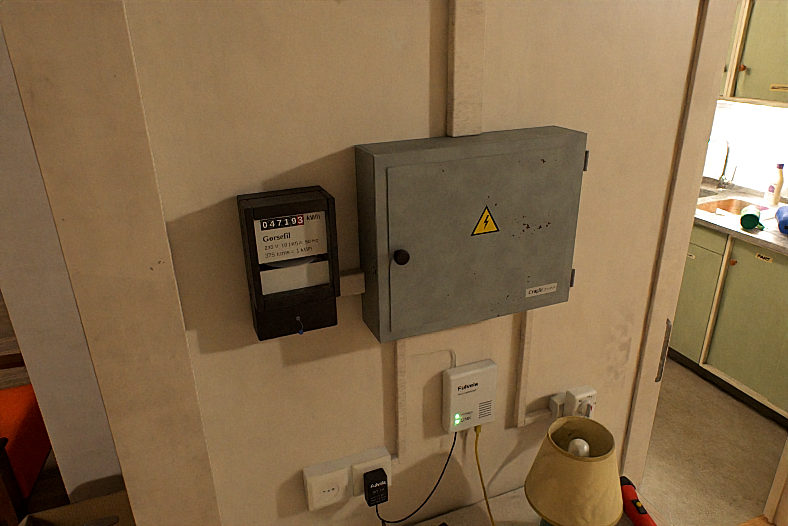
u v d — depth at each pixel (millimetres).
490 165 943
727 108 3301
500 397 1290
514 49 990
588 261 1240
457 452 1302
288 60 856
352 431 1163
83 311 740
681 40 1118
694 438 2705
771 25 2680
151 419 832
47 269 1500
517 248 1028
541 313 1243
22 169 1397
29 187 1416
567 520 1096
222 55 819
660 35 1095
